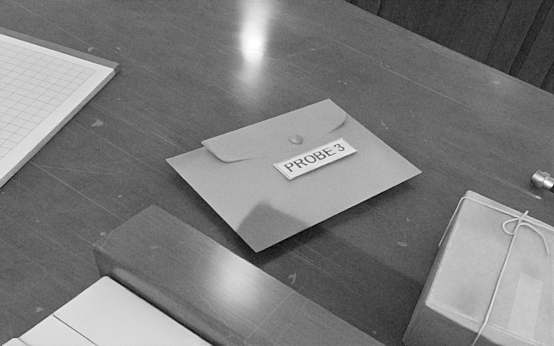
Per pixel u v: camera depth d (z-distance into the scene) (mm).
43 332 202
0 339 323
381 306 389
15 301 341
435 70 621
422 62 627
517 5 1589
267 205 401
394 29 667
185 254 221
